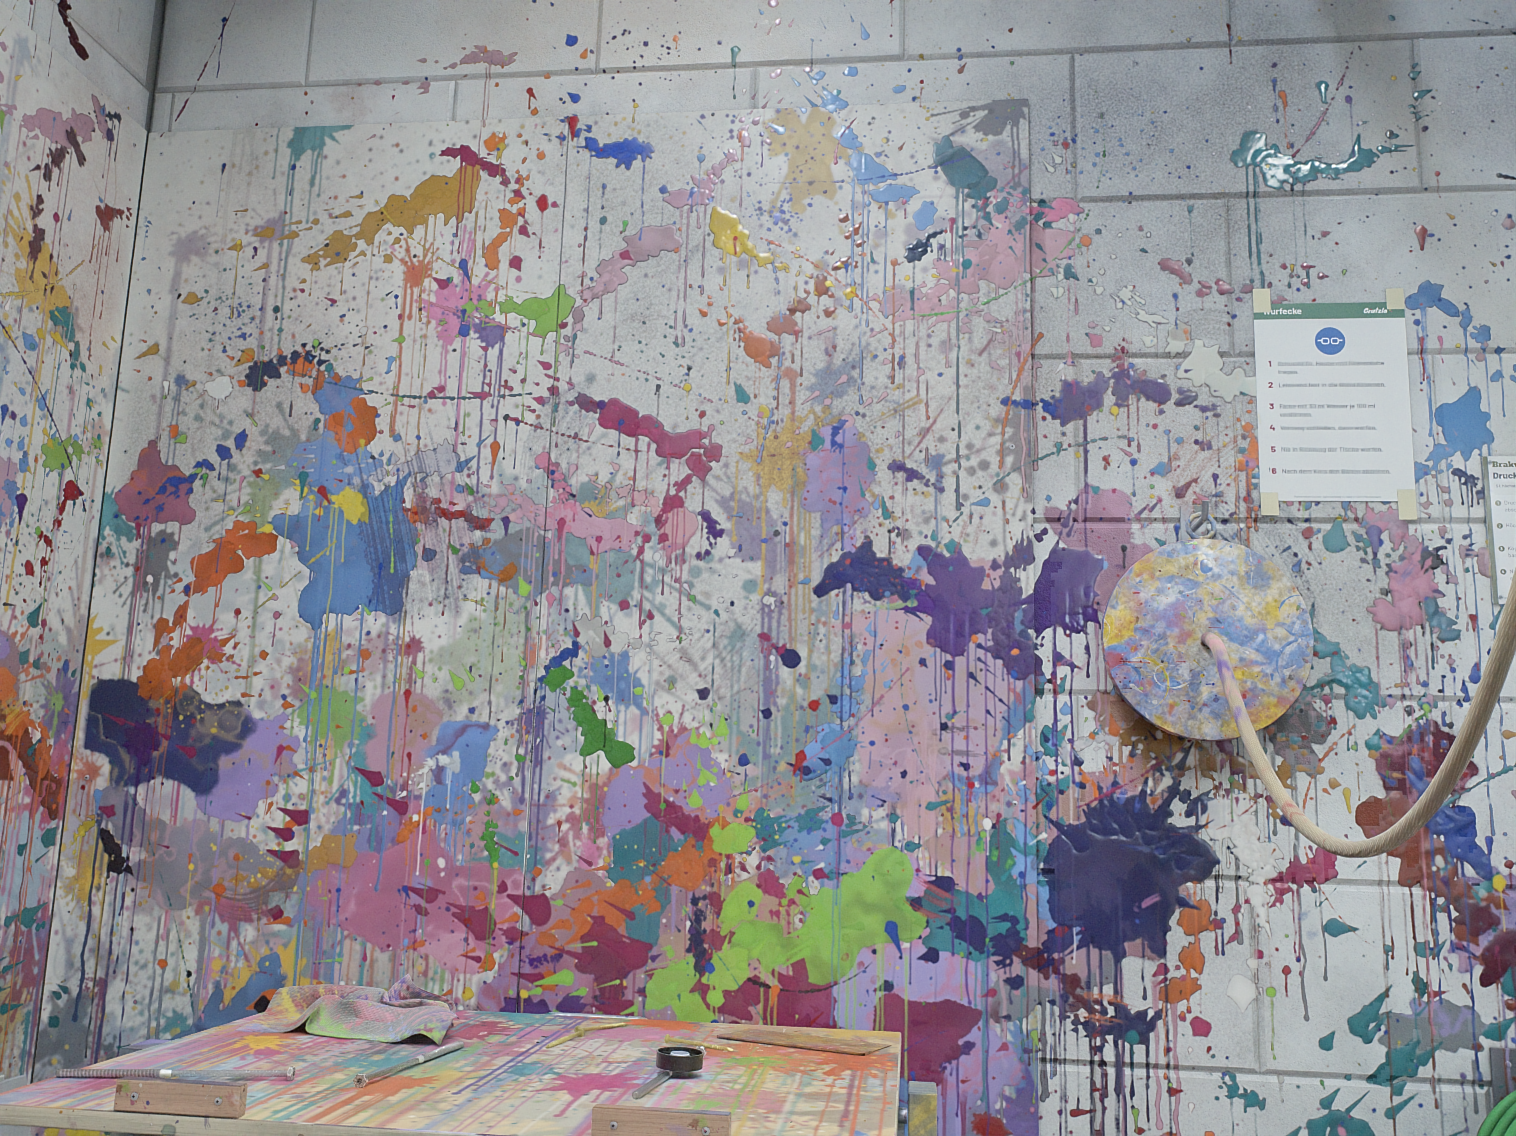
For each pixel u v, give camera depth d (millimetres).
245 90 2176
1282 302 1892
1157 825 1778
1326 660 1792
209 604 2004
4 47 1830
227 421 2058
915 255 1967
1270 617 1752
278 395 2055
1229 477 1855
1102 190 1956
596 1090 1298
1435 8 1945
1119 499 1868
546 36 2121
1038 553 1868
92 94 2026
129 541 2040
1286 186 1922
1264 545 1831
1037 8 2025
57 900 1947
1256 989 1730
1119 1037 1735
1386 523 1815
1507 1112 1598
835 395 1942
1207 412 1876
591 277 2026
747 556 1914
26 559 1881
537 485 1974
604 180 2054
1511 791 1733
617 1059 1458
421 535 1982
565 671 1915
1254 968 1735
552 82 2105
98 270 2043
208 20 2207
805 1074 1406
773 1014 1790
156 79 2203
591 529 1951
